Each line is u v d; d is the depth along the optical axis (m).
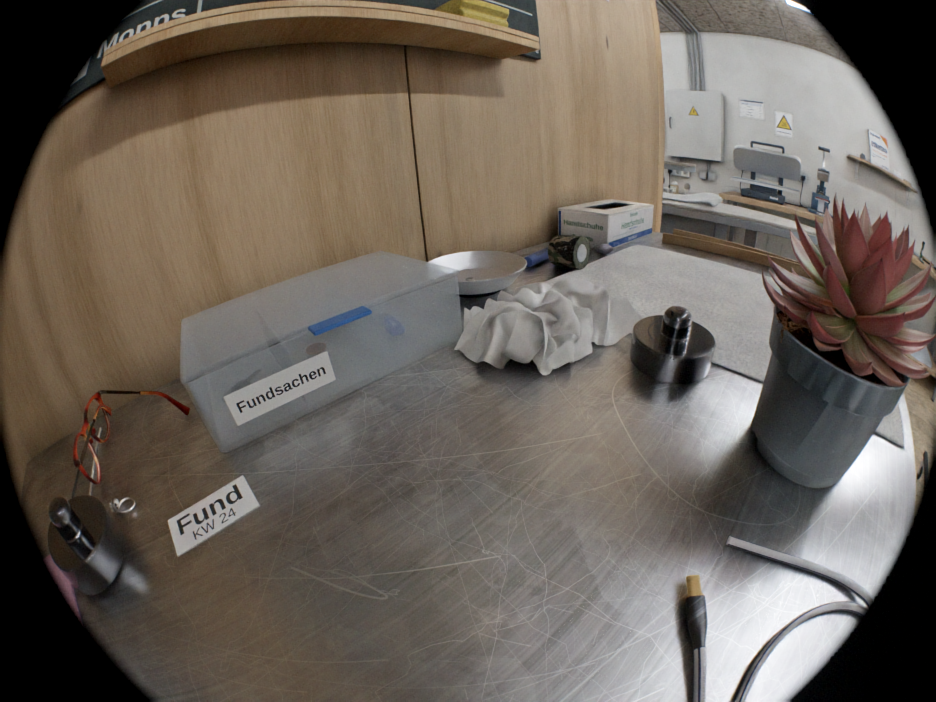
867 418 0.119
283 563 0.164
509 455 0.232
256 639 0.121
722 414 0.239
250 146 0.330
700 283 0.478
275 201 0.376
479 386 0.304
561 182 0.718
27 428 0.191
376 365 0.314
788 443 0.169
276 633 0.126
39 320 0.200
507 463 0.226
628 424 0.246
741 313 0.382
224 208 0.337
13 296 0.155
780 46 1.393
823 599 0.093
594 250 0.662
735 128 2.123
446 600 0.148
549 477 0.213
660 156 1.024
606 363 0.318
